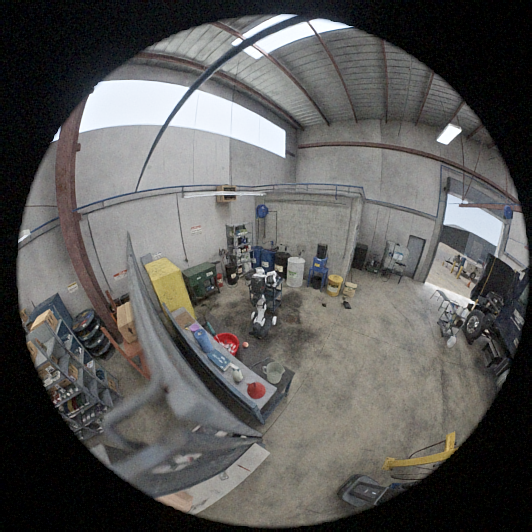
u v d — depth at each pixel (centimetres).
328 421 135.9
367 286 482.0
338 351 257.6
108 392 82.0
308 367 231.4
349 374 206.7
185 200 323.2
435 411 72.1
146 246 273.3
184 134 233.6
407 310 341.0
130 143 141.8
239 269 527.8
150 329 29.1
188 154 272.5
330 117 417.4
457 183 208.2
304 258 502.0
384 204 507.1
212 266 394.9
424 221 407.6
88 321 128.3
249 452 59.5
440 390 101.0
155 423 99.1
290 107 376.4
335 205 371.3
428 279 517.8
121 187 175.0
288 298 428.7
